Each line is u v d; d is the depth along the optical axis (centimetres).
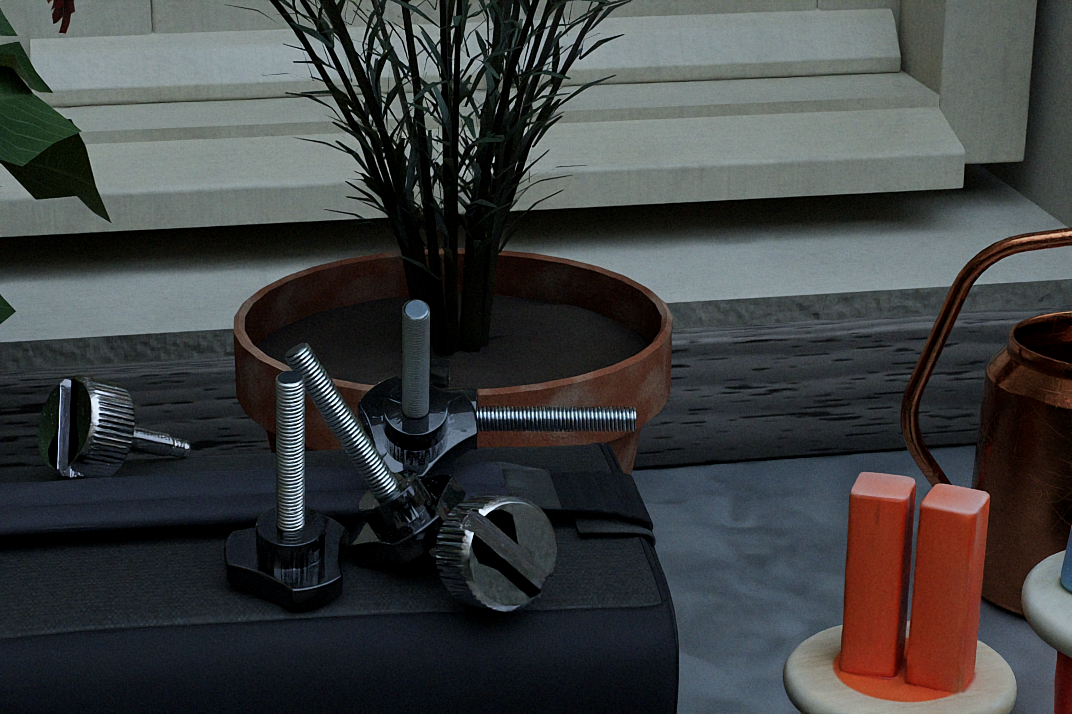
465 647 63.3
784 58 132.1
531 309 97.4
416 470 67.1
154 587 64.4
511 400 84.7
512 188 88.5
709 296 117.0
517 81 87.3
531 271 100.3
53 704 61.8
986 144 130.3
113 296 116.6
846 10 134.0
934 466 102.2
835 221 129.7
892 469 116.1
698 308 116.5
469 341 91.6
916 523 109.8
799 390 115.8
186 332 111.7
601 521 68.4
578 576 65.7
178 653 62.3
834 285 118.8
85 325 112.4
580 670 63.6
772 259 123.0
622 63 130.4
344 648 62.8
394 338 94.1
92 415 69.5
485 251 92.6
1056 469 97.0
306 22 128.2
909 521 76.1
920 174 125.2
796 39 132.6
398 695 63.1
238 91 126.5
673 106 125.9
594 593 64.9
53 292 117.2
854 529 76.1
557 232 127.5
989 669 77.7
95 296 116.6
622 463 91.2
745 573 104.5
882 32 133.7
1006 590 100.1
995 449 99.4
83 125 121.4
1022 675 95.3
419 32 129.2
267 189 118.5
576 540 67.8
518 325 95.7
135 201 117.3
